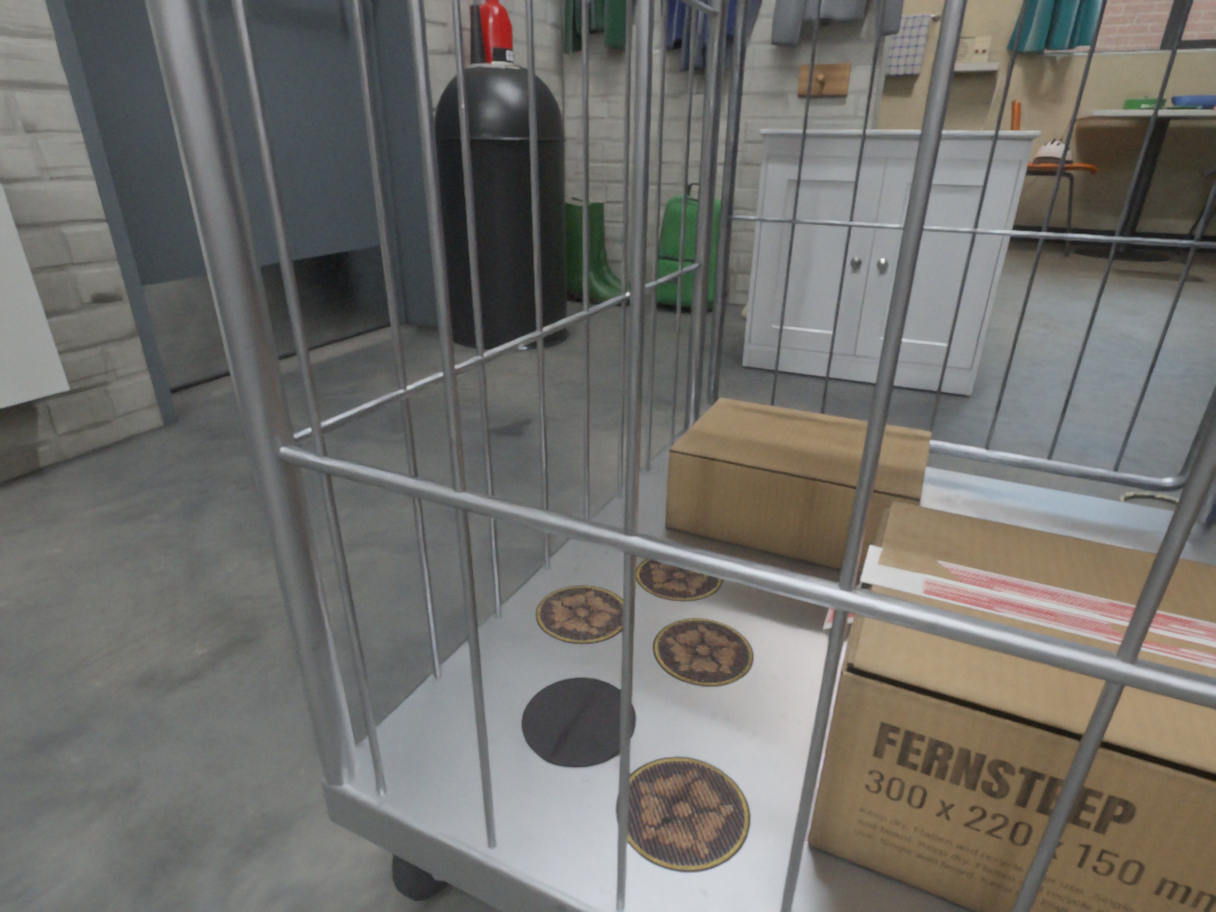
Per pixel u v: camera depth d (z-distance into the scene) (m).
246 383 0.357
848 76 2.229
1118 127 4.126
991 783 0.368
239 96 1.703
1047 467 0.886
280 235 0.319
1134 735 0.336
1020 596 0.437
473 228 0.504
